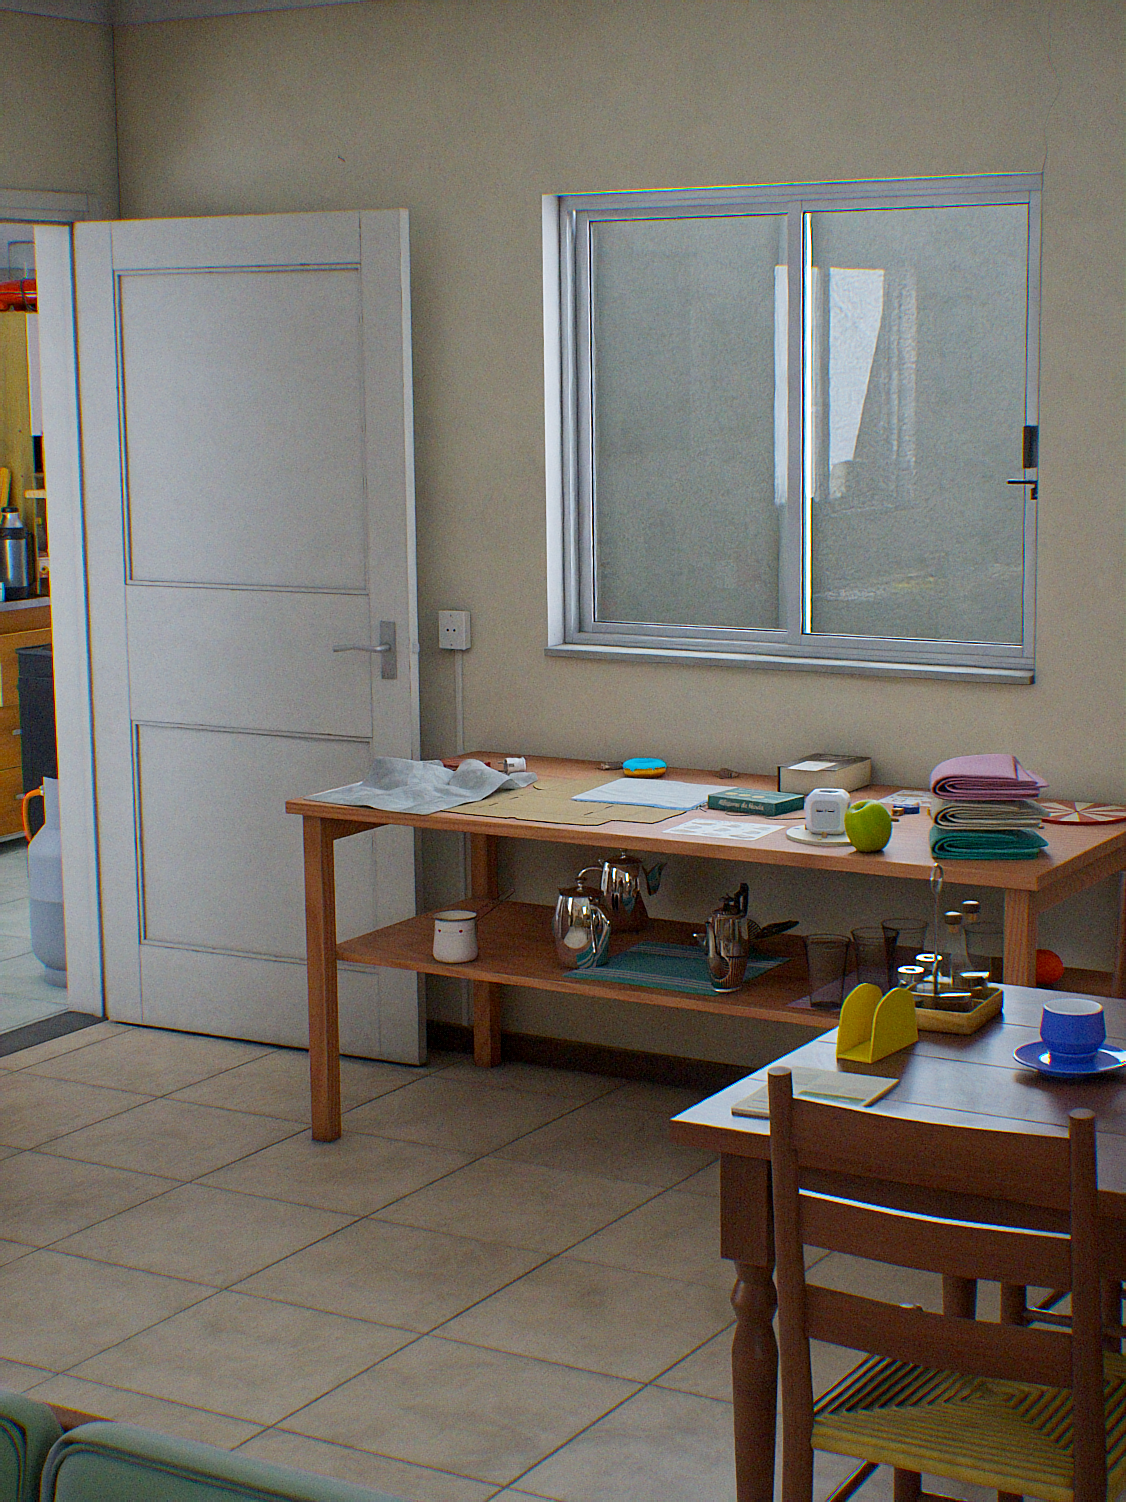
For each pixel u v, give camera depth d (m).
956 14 5.314
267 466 6.183
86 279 6.351
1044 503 5.365
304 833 5.552
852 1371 3.237
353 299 5.997
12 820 8.884
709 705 5.842
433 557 6.174
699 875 5.919
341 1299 4.719
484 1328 4.572
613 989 5.259
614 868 5.740
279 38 6.191
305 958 6.339
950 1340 2.919
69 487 6.531
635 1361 4.415
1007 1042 3.614
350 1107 5.900
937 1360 2.930
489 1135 5.678
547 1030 6.198
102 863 6.595
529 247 5.916
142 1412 4.232
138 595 6.414
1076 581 5.353
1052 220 5.271
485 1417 4.195
